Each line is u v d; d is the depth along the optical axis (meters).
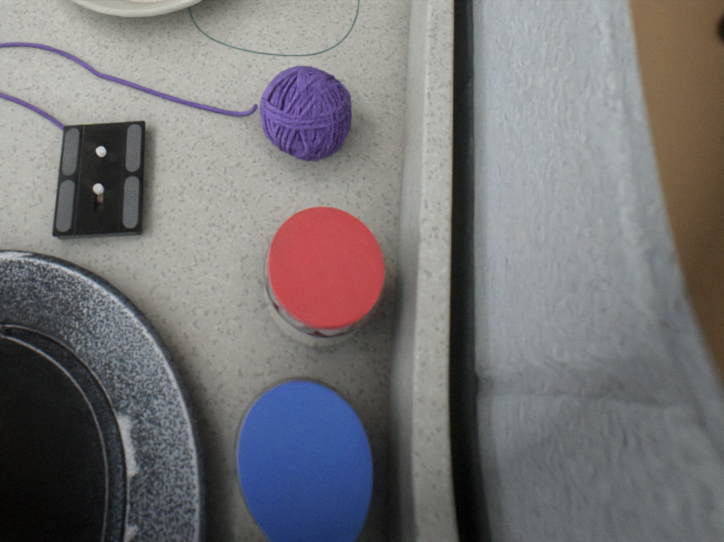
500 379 0.318
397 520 0.328
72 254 0.442
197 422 0.366
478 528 0.331
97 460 0.369
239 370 0.397
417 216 0.372
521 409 0.279
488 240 0.356
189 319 0.415
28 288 0.413
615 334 0.209
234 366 0.398
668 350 0.190
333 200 0.450
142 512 0.349
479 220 0.379
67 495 0.362
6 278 0.416
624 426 0.204
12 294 0.412
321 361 0.396
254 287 0.423
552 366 0.257
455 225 0.437
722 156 0.117
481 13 0.445
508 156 0.341
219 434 0.379
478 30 0.447
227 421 0.382
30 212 0.460
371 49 0.514
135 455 0.362
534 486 0.266
